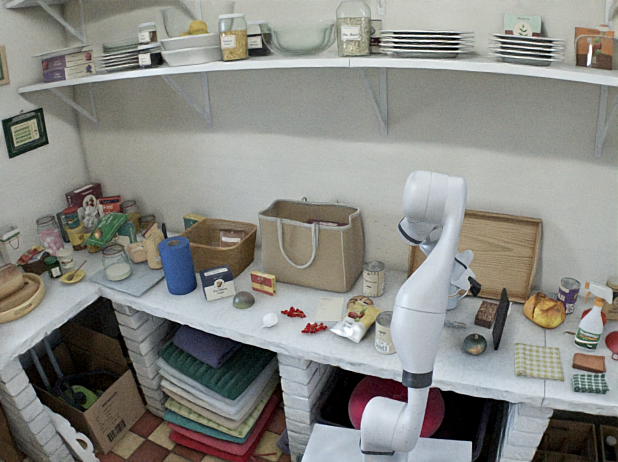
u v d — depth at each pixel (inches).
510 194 56.60
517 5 46.52
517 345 49.28
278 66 48.74
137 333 69.95
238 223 73.68
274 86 64.83
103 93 79.86
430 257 29.74
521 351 48.07
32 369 75.40
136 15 69.62
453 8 50.09
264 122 68.00
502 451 49.85
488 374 46.01
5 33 65.76
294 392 58.92
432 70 54.58
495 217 58.37
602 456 53.92
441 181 29.03
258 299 63.17
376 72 57.80
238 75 66.52
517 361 46.77
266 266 66.48
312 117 64.38
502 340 51.00
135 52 61.71
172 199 82.71
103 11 72.16
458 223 28.69
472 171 57.70
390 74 57.13
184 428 72.95
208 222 75.57
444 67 41.46
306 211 68.87
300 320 58.14
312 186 69.04
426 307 28.45
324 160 66.40
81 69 66.97
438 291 28.59
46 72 65.65
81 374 78.50
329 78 60.88
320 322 57.48
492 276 59.57
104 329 92.86
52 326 59.36
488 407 55.50
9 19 65.77
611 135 47.48
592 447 56.55
